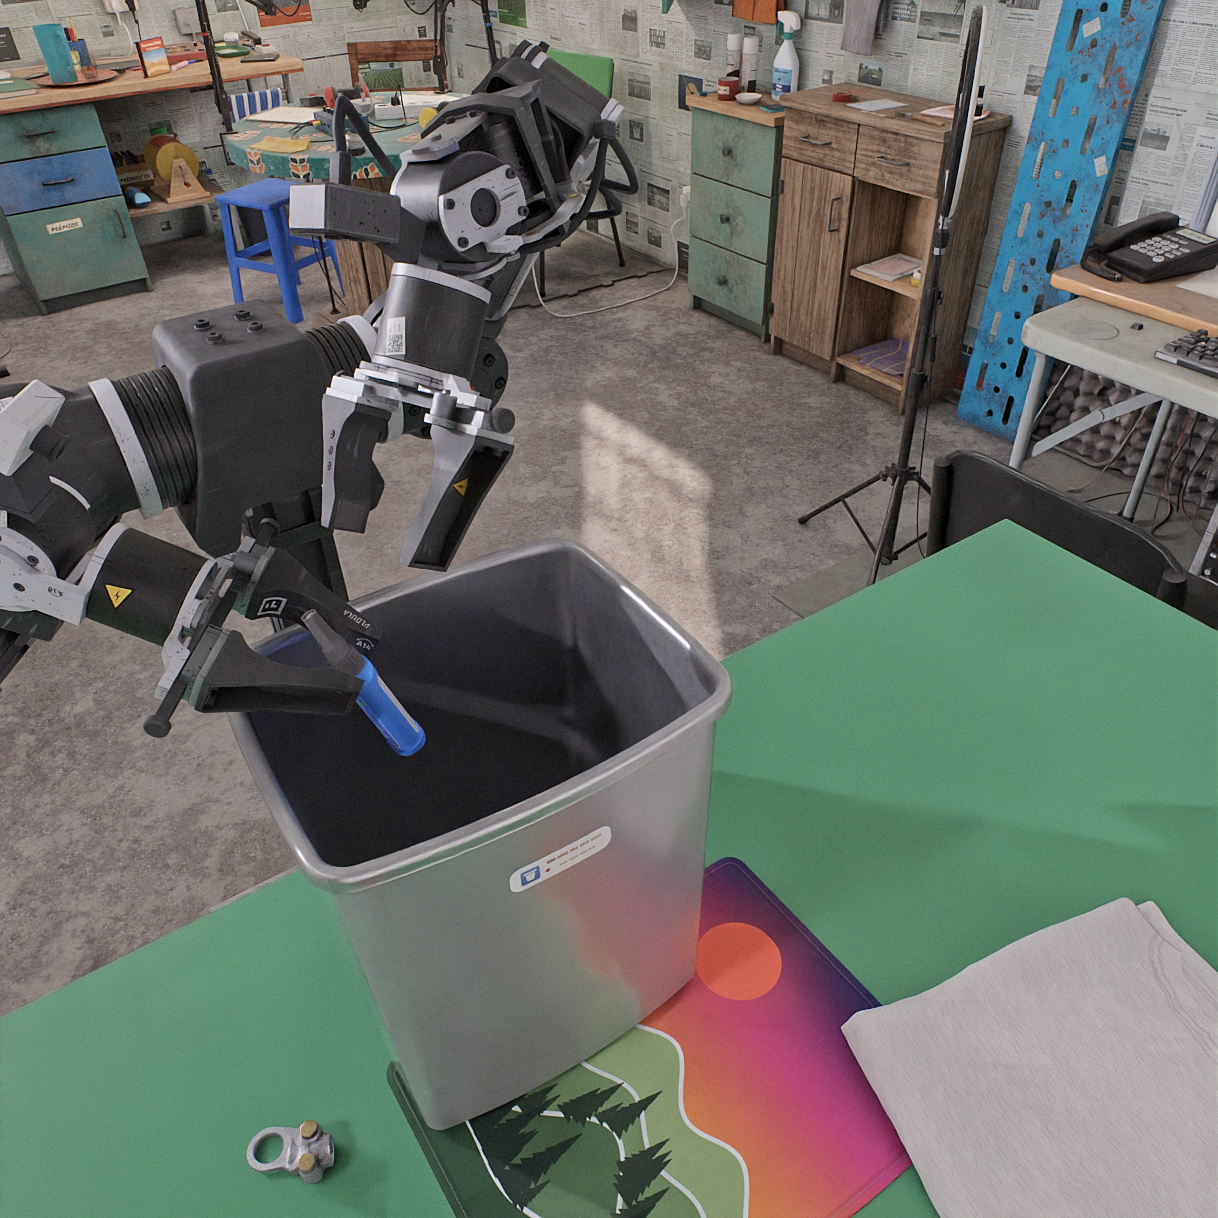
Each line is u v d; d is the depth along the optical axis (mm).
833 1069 704
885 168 2873
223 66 4059
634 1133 673
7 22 4054
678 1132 673
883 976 763
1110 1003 732
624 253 4513
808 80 3313
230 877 1844
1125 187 2600
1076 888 821
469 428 504
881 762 937
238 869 1858
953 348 3191
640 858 611
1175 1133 658
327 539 822
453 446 511
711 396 3353
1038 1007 731
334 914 555
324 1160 654
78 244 4026
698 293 3864
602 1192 644
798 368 3508
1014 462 2129
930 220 2834
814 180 3109
